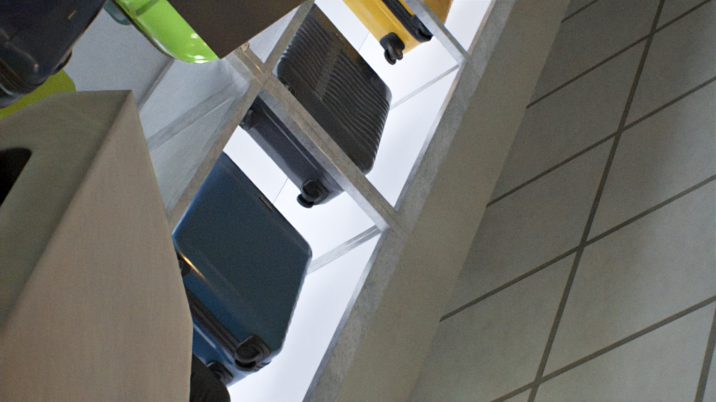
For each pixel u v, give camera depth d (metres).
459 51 5.002
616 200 5.433
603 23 6.706
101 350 0.064
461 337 5.467
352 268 4.401
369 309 4.239
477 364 5.245
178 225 3.967
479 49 5.084
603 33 6.624
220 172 4.223
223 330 3.990
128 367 0.068
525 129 6.435
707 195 5.033
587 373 4.737
